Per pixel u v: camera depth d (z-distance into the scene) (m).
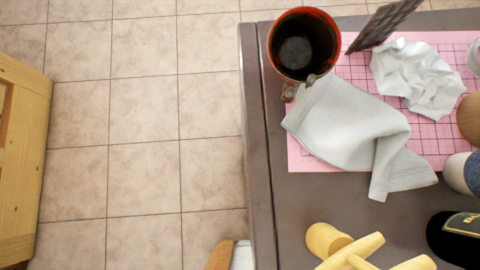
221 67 1.346
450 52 0.449
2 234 1.017
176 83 1.328
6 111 1.060
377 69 0.427
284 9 1.413
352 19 0.463
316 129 0.414
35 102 1.200
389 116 0.398
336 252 0.293
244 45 0.452
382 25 0.379
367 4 1.422
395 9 0.339
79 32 1.382
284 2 1.422
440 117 0.418
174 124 1.287
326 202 0.402
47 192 1.221
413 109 0.422
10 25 1.387
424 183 0.404
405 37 0.454
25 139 1.137
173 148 1.264
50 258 1.166
